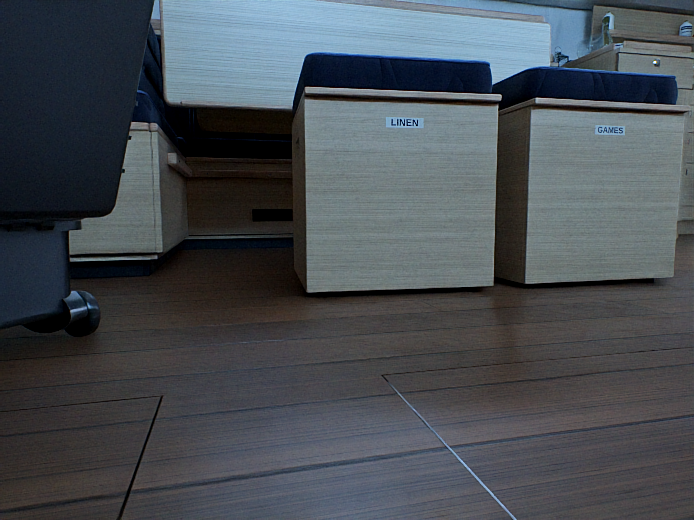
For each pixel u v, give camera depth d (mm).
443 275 909
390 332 636
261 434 351
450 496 276
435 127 878
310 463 311
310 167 845
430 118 875
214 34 1215
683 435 350
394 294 914
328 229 861
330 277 870
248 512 262
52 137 462
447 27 1364
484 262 922
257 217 1928
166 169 1253
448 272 910
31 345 584
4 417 384
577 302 833
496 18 1399
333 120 844
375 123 858
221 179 1883
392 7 1321
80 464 313
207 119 1366
